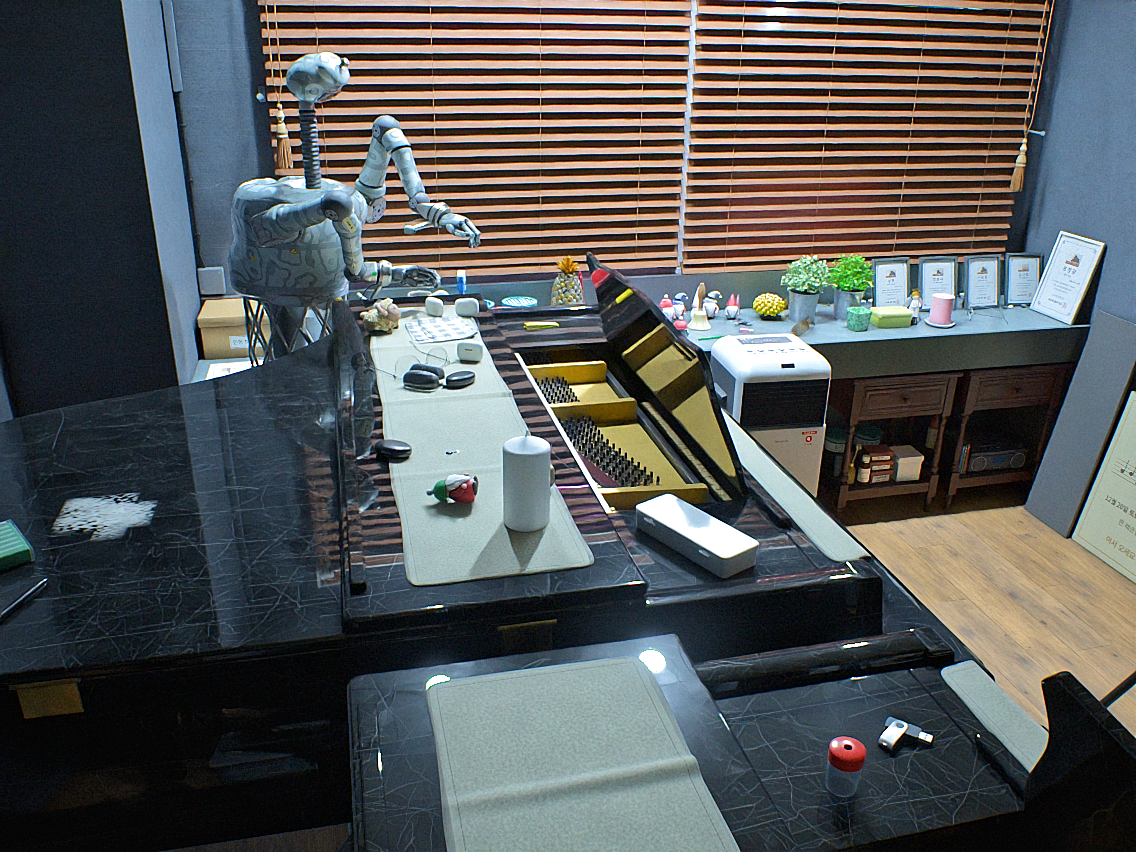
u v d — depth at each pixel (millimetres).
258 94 2883
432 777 935
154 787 1222
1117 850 794
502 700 1042
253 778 1253
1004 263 3740
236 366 2885
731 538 1427
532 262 3247
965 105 3410
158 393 1944
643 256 3334
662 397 1989
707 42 3086
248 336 2569
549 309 2622
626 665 1102
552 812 893
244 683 1191
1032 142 3573
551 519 1423
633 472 1884
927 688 1163
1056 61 3462
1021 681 2695
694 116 3174
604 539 1373
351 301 2509
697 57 3098
